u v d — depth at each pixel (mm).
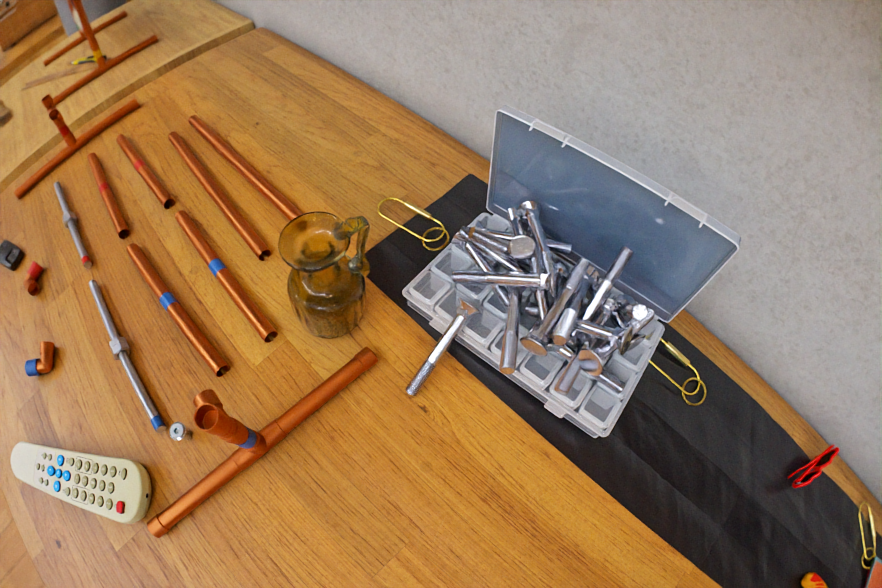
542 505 311
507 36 360
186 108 515
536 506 310
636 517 308
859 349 272
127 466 267
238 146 478
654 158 340
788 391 366
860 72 164
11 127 498
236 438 249
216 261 378
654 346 388
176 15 686
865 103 174
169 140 469
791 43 192
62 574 220
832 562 273
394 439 329
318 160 473
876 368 263
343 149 485
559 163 329
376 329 375
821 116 207
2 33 715
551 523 304
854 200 219
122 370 327
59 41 856
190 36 630
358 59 540
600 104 343
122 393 316
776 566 280
